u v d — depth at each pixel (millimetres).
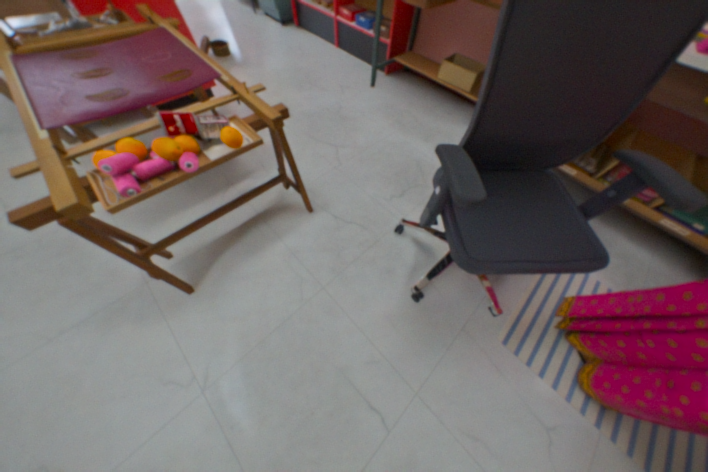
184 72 888
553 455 808
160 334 928
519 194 782
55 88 777
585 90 571
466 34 1772
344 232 1241
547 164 796
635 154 636
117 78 843
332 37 2449
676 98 889
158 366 871
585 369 903
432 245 1234
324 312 1014
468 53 1837
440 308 1057
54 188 557
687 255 1308
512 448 811
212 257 1117
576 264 651
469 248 659
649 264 1259
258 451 765
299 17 2629
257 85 896
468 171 535
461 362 944
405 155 1611
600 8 472
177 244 1141
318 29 2527
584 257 669
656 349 711
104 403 804
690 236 1129
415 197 1409
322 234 1226
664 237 1368
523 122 622
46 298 971
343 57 2366
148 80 849
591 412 878
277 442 779
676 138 1333
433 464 775
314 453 771
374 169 1516
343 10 2159
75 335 907
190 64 918
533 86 559
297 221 1260
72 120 699
